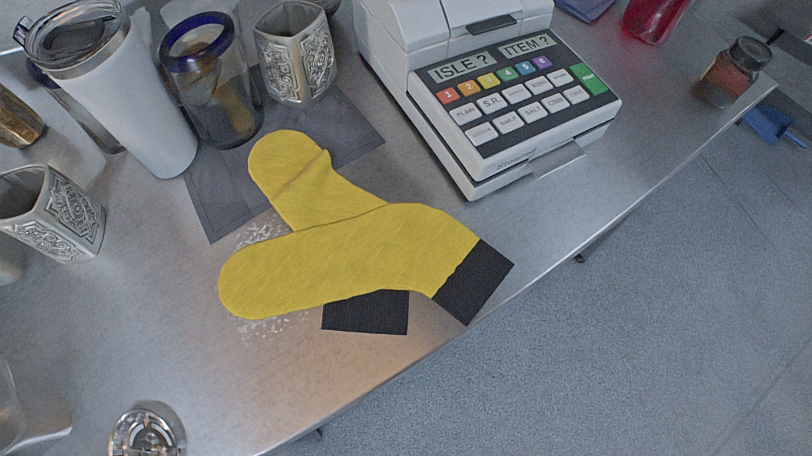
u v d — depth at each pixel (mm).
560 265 437
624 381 1226
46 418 336
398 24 379
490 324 1302
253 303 395
